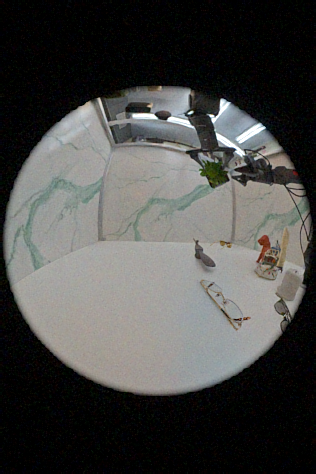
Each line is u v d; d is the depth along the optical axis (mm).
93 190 472
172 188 674
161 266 303
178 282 212
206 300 141
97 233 621
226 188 737
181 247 587
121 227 677
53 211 188
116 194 621
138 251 456
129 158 566
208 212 755
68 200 267
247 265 271
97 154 355
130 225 685
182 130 839
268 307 55
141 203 665
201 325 87
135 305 132
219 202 754
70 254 298
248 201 576
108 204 627
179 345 60
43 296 57
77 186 303
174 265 314
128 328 84
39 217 121
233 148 110
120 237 690
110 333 68
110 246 510
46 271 128
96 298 126
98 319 84
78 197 338
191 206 723
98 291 147
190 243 741
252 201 526
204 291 170
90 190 436
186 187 686
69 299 95
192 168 655
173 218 721
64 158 135
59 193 197
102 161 454
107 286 170
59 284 116
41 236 140
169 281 216
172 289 184
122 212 657
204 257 303
